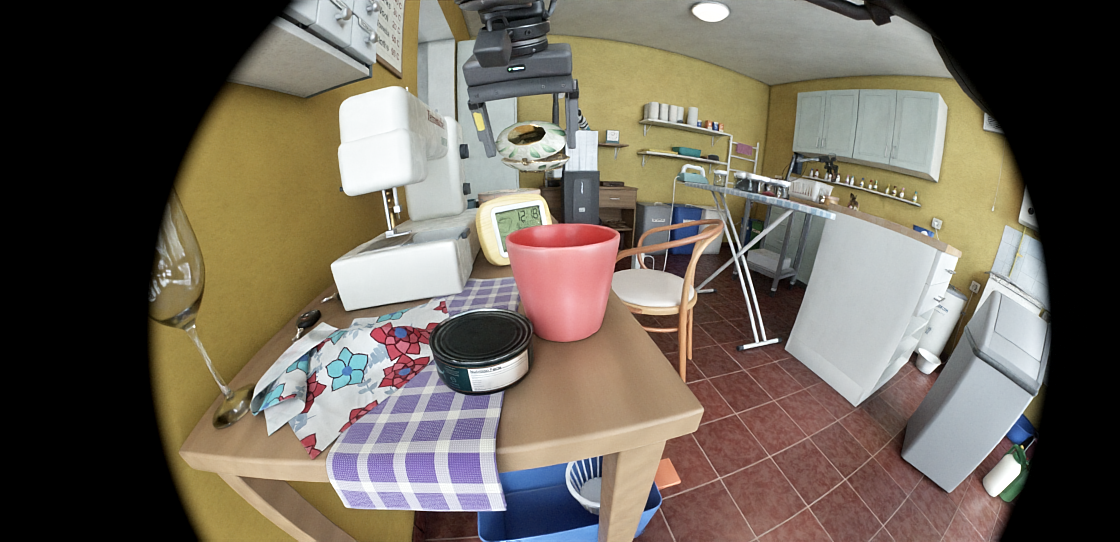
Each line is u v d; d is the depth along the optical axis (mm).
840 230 1114
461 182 530
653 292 1137
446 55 1344
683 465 962
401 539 550
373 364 222
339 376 204
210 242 158
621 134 2721
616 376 233
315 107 321
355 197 557
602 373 236
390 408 185
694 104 2676
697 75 2479
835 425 1063
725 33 1655
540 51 197
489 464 158
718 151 3055
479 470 156
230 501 144
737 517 769
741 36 1636
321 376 197
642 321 1870
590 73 2283
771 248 2861
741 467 937
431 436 166
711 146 3003
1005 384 400
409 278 331
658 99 2577
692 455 998
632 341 278
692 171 3131
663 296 1119
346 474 136
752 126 2945
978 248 1022
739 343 1666
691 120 2584
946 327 1259
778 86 2537
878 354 1012
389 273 318
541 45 192
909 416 1031
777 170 3057
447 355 192
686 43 2014
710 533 732
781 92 2536
